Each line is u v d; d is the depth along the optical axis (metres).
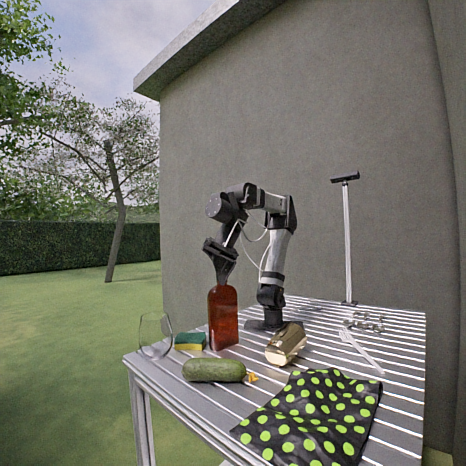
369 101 1.158
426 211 1.007
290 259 1.469
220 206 0.562
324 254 1.329
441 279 0.966
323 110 1.322
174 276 2.261
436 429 0.943
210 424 0.358
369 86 1.154
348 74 1.222
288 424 0.320
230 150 1.794
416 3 0.989
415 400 0.372
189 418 0.390
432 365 0.973
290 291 1.467
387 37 1.084
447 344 0.940
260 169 1.616
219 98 1.875
